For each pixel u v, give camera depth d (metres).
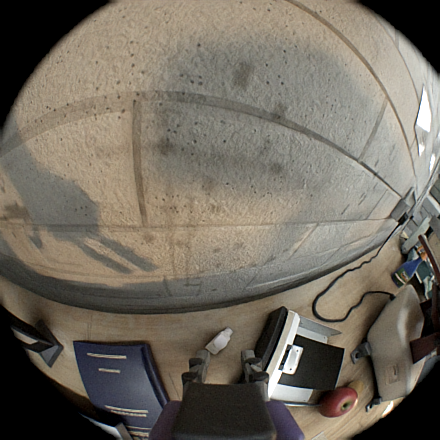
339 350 0.147
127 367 0.094
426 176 0.370
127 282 0.194
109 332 0.129
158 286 0.225
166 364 0.129
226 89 0.071
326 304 0.259
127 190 0.098
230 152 0.104
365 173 0.164
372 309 0.255
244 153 0.107
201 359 0.098
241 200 0.140
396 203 0.339
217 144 0.097
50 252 0.100
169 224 0.136
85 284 0.172
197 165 0.104
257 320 0.216
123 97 0.055
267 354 0.143
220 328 0.194
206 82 0.065
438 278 0.073
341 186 0.168
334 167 0.140
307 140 0.111
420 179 0.327
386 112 0.092
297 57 0.057
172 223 0.136
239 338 0.187
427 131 0.113
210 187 0.121
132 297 0.246
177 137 0.085
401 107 0.082
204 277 0.236
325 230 0.245
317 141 0.114
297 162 0.125
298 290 0.276
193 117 0.079
